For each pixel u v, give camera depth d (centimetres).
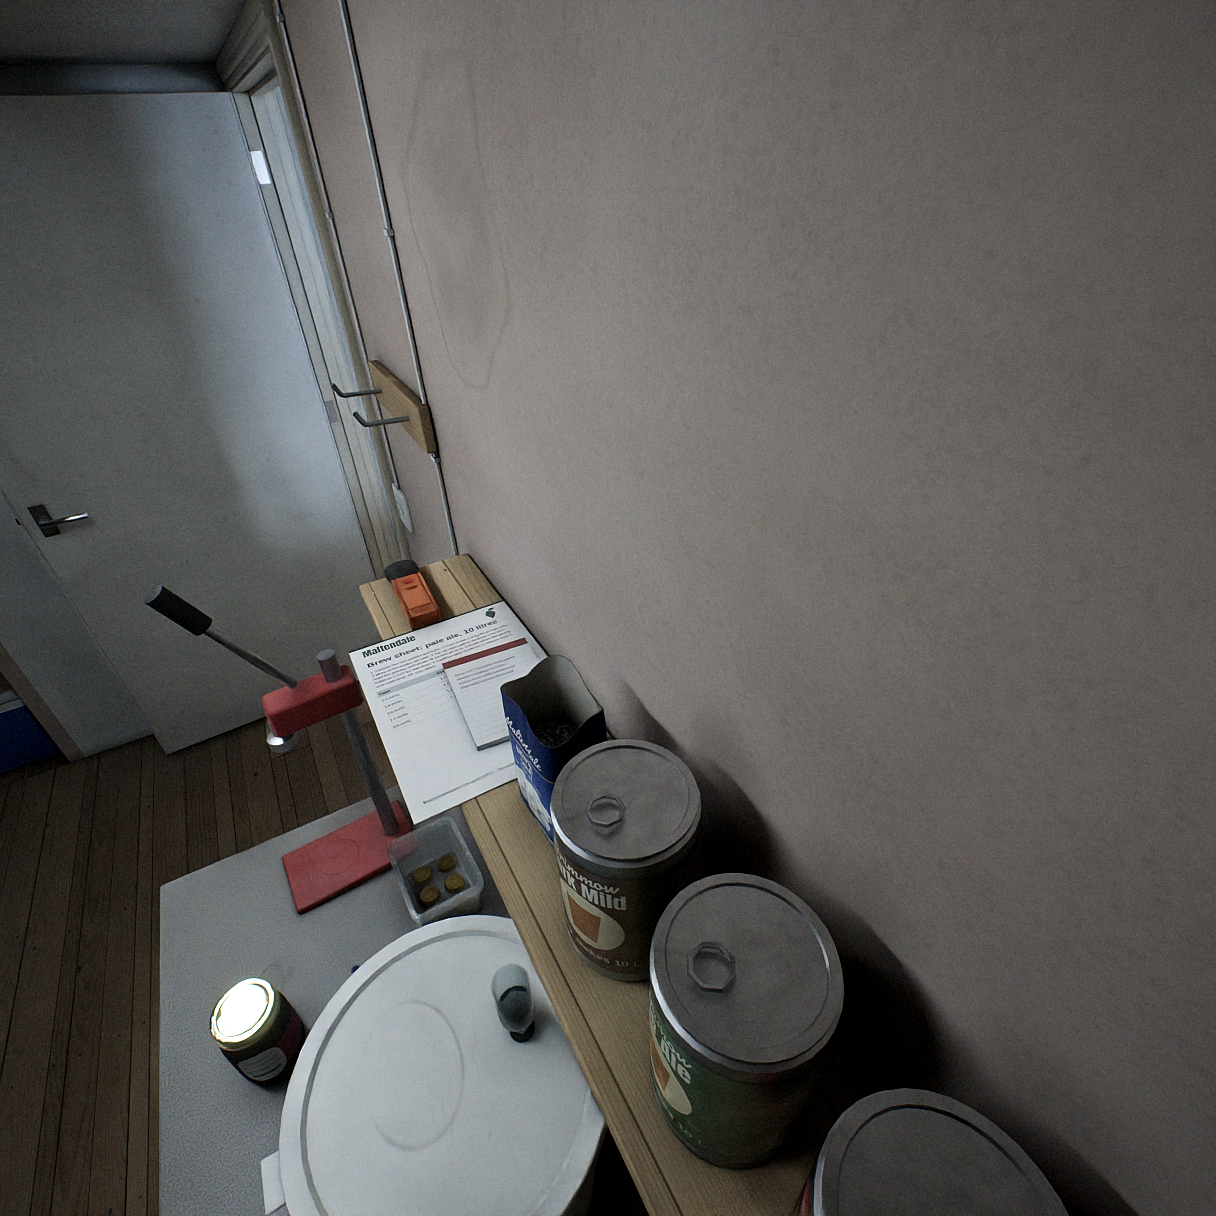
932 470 25.6
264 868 107.8
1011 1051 32.0
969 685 27.3
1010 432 22.5
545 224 46.7
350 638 266.5
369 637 271.1
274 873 106.9
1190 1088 24.4
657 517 46.0
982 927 31.1
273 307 199.1
